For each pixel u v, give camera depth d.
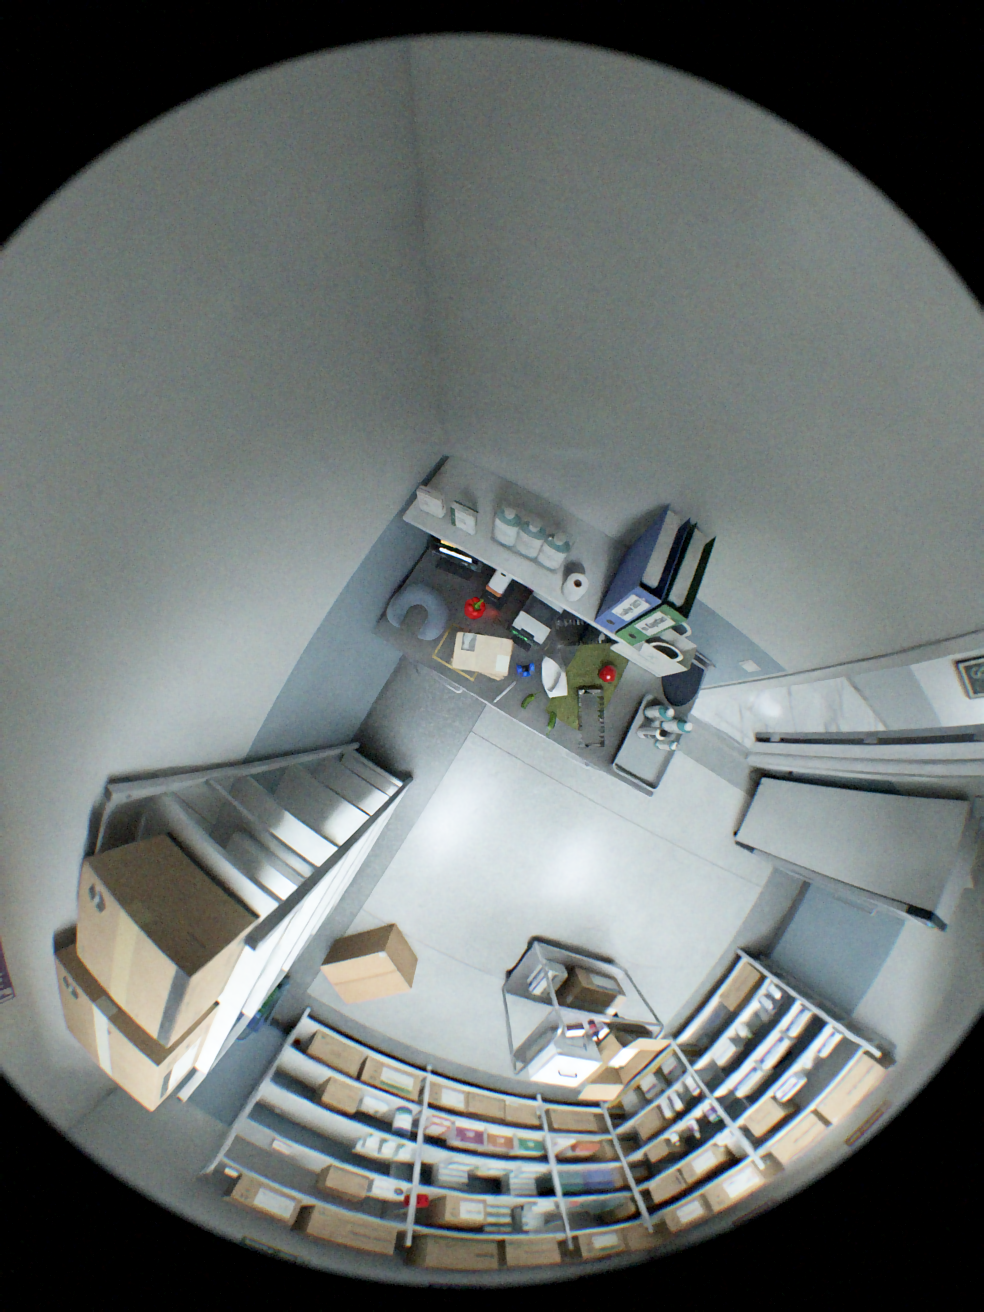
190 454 0.392
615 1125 1.302
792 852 1.478
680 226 0.216
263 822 0.966
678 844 2.132
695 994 1.878
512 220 0.330
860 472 0.364
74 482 0.236
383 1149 0.821
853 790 1.248
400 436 0.894
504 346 0.649
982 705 0.852
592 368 0.597
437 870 2.125
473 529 1.082
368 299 0.462
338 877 1.288
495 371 0.737
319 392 0.547
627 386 0.592
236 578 0.648
